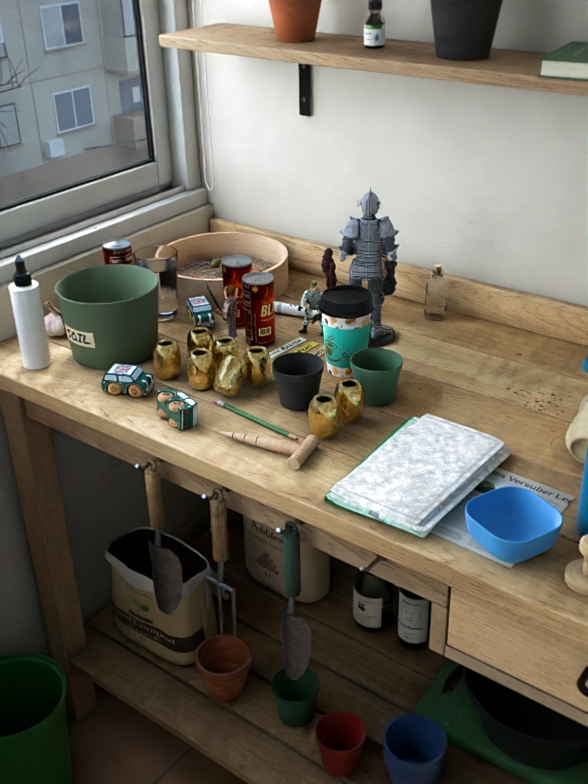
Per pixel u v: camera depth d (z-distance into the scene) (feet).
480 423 4.577
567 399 4.760
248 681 6.147
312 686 5.884
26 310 4.995
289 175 6.141
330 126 5.792
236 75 6.076
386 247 5.102
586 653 3.608
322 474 4.226
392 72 4.743
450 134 5.320
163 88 6.294
